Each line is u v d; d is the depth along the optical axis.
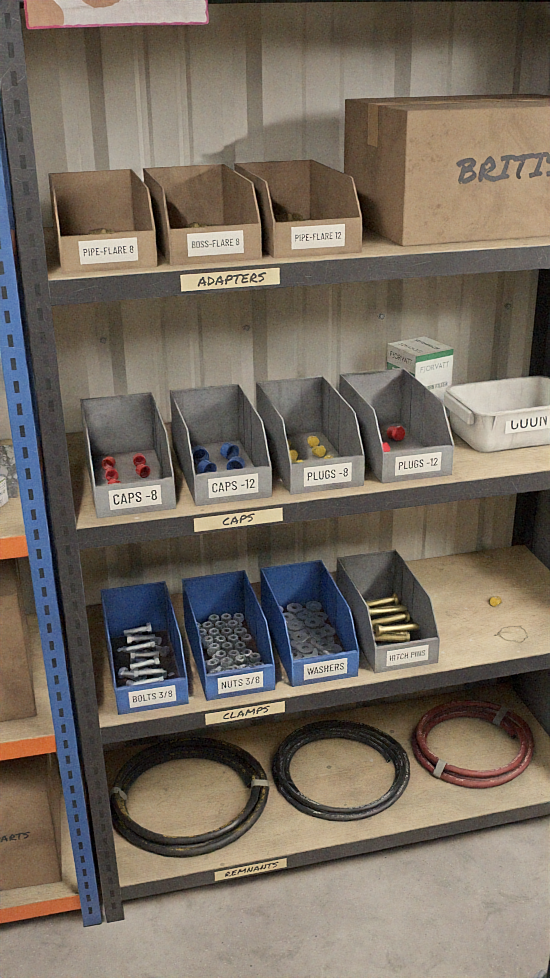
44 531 1.653
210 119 1.867
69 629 1.744
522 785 2.291
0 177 1.401
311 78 1.879
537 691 2.518
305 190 1.842
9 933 2.051
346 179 1.629
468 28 1.907
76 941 2.031
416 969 1.956
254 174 1.653
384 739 2.431
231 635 2.071
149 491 1.700
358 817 2.193
